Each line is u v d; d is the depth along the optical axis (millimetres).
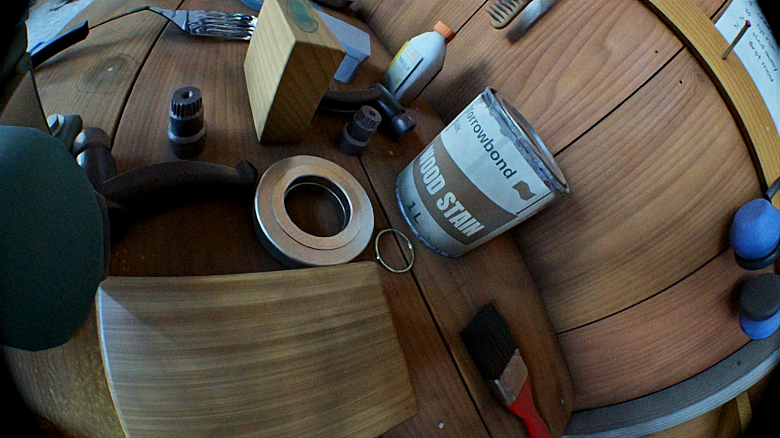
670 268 156
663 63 127
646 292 182
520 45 276
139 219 83
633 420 123
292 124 165
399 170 248
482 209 168
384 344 85
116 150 86
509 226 182
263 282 70
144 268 79
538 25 246
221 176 111
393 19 449
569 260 271
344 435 57
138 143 99
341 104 216
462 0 323
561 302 280
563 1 204
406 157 268
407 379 82
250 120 169
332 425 58
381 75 359
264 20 140
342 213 171
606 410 184
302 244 129
